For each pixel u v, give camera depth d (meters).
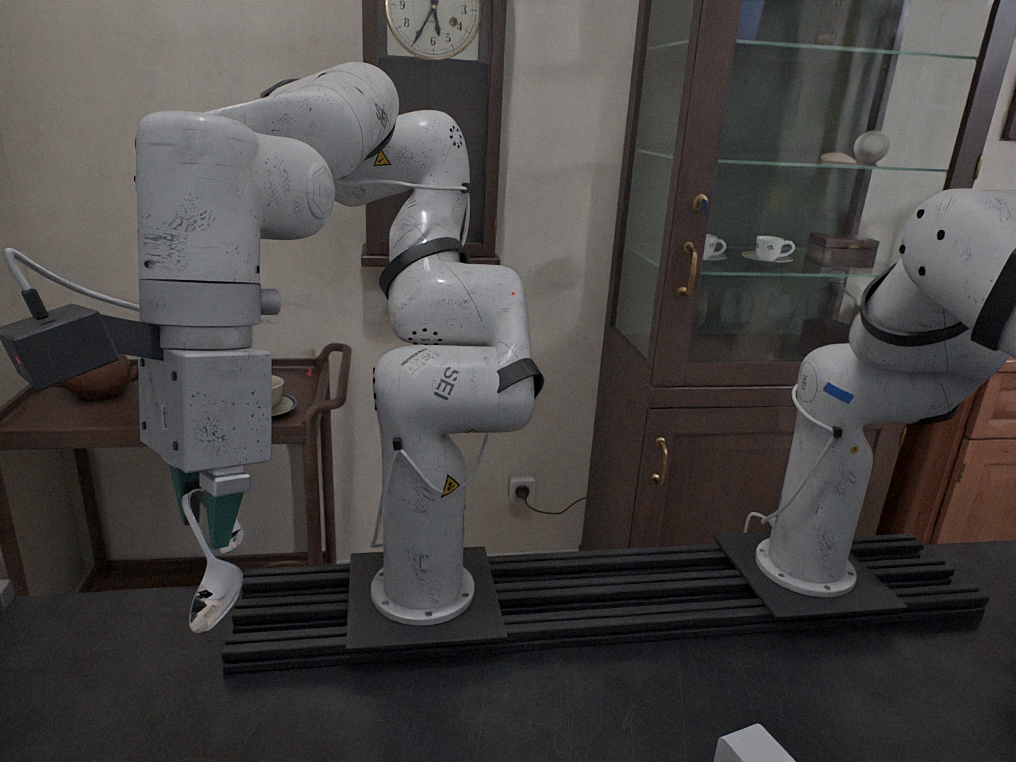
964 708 0.792
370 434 1.975
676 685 0.803
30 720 0.716
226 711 0.738
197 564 1.986
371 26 1.472
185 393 0.437
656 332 1.573
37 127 1.583
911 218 0.597
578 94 1.730
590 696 0.781
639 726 0.746
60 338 0.403
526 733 0.731
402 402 0.733
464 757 0.701
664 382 1.593
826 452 0.846
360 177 0.844
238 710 0.740
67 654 0.801
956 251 0.543
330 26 1.597
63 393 1.600
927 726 0.765
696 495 1.720
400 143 0.820
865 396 0.820
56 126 1.588
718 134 1.409
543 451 2.077
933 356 0.741
